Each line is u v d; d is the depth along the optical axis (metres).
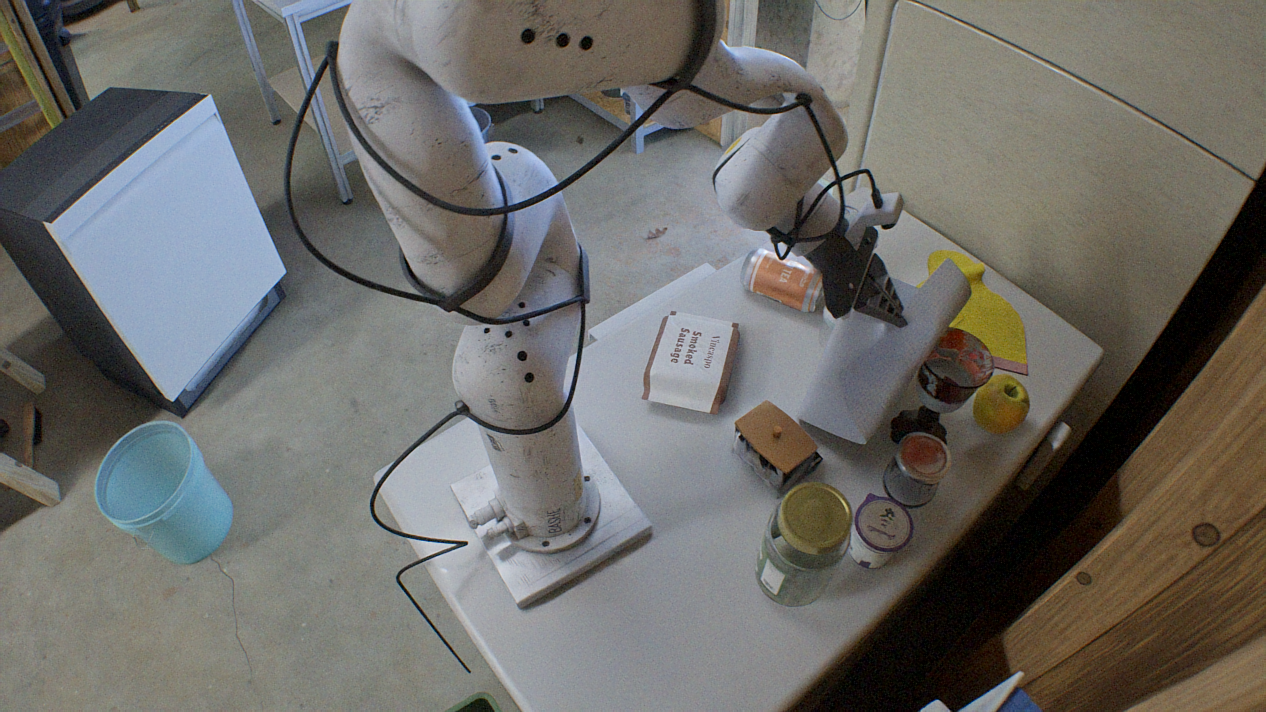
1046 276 1.067
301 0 2.025
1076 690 0.639
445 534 0.794
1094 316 1.018
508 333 0.552
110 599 1.536
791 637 0.706
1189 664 0.413
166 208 1.653
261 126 3.154
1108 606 0.687
